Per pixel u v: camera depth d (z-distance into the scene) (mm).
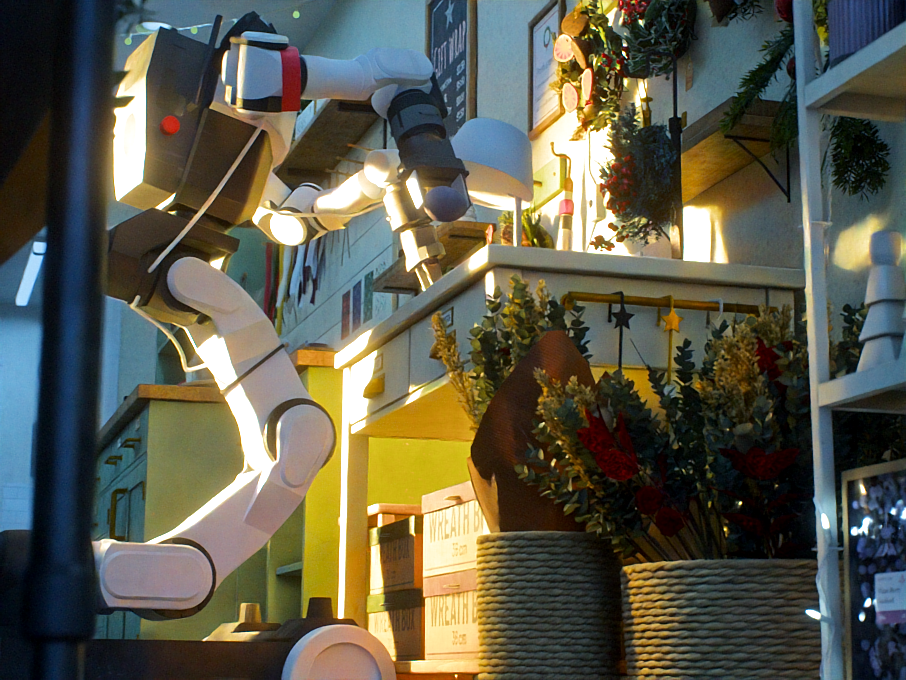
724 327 2562
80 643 947
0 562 3116
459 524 2932
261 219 3689
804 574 2152
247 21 3264
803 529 2153
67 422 955
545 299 2624
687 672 2194
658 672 2230
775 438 2193
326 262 6249
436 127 3082
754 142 3001
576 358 2500
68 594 938
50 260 973
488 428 2495
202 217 3380
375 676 3162
